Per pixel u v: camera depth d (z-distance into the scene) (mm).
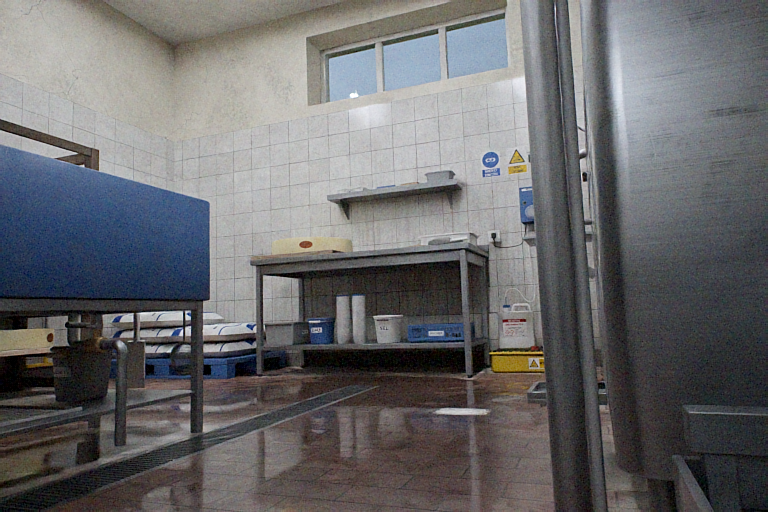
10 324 3711
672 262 744
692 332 728
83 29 4439
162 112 5199
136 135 4875
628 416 756
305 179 4747
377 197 4392
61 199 1555
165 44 5309
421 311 4259
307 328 4113
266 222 4853
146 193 1855
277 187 4844
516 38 4178
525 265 4002
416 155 4390
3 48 3813
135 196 1809
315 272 4537
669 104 763
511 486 1277
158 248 1888
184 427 2147
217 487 1356
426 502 1190
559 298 723
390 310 4353
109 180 1716
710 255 728
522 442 1694
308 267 3859
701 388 719
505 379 3246
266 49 5019
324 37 4888
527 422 1990
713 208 732
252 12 4892
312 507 1186
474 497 1211
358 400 2653
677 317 736
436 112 4361
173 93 5360
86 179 1637
